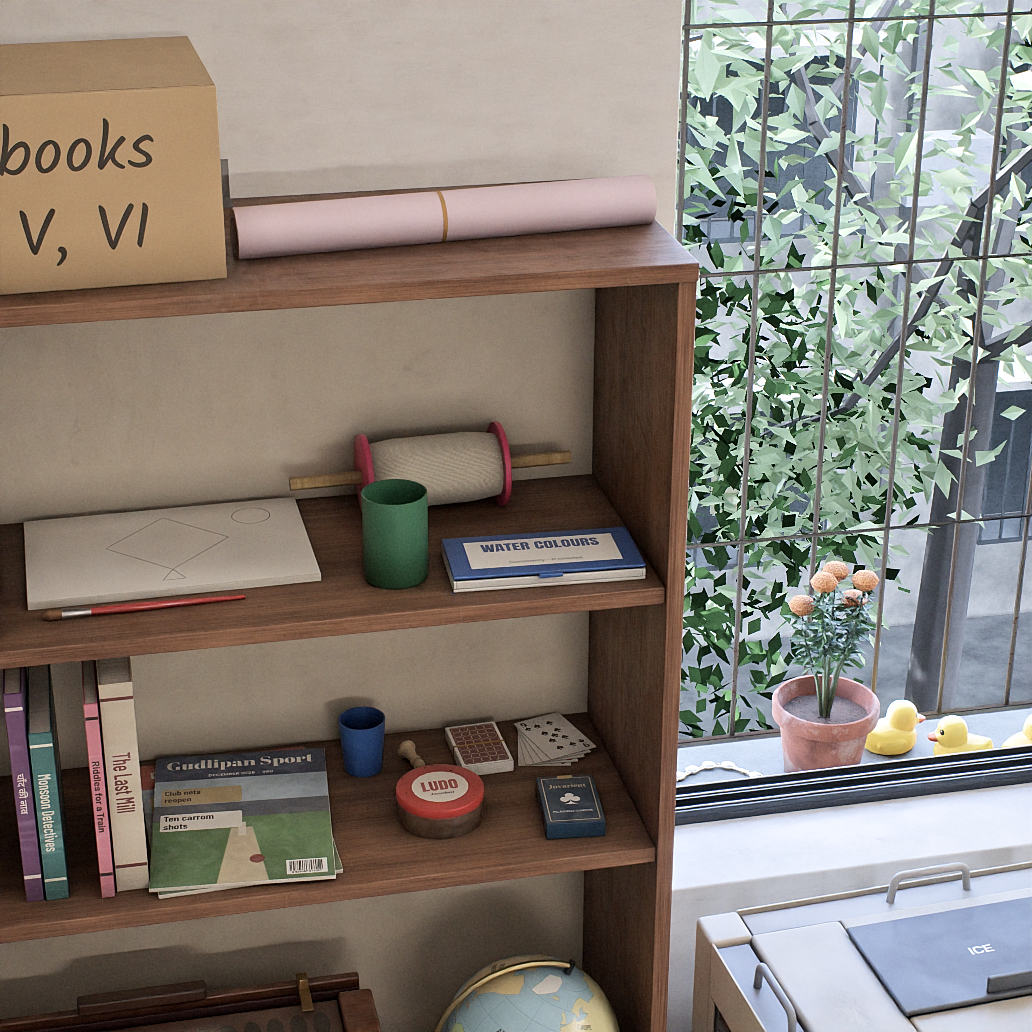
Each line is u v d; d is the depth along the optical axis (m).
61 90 1.702
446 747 2.286
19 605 1.942
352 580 1.993
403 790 2.135
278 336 2.094
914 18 2.636
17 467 2.090
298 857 2.072
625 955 2.281
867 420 8.689
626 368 2.054
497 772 2.236
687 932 2.533
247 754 2.255
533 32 2.032
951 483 9.866
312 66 1.998
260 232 1.827
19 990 2.346
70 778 2.224
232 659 2.233
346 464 2.168
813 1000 2.227
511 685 2.324
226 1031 2.214
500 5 2.013
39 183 1.718
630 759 2.179
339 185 2.052
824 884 2.549
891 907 2.395
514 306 2.137
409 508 1.942
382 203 1.863
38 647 1.865
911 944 2.306
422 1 1.995
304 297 1.772
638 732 2.135
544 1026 2.151
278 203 2.013
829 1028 2.184
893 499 10.263
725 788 2.691
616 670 2.206
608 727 2.265
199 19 1.956
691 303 1.860
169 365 2.081
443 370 2.149
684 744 3.011
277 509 2.126
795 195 8.310
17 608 1.936
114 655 1.882
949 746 2.937
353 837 2.120
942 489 9.659
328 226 1.844
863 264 2.764
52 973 2.346
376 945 2.429
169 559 2.016
